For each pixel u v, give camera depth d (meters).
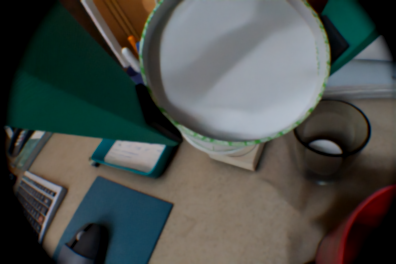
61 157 0.431
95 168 0.343
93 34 0.342
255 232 0.175
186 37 0.052
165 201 0.236
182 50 0.052
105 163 0.296
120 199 0.265
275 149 0.226
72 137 0.476
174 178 0.257
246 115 0.050
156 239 0.205
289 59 0.050
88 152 0.391
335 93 0.227
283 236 0.163
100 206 0.271
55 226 0.283
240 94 0.050
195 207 0.217
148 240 0.208
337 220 0.152
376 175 0.160
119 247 0.214
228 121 0.050
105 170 0.327
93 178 0.326
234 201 0.204
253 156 0.207
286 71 0.050
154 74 0.052
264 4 0.051
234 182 0.219
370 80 0.204
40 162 0.469
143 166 0.289
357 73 0.220
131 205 0.251
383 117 0.191
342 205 0.158
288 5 0.051
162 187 0.255
